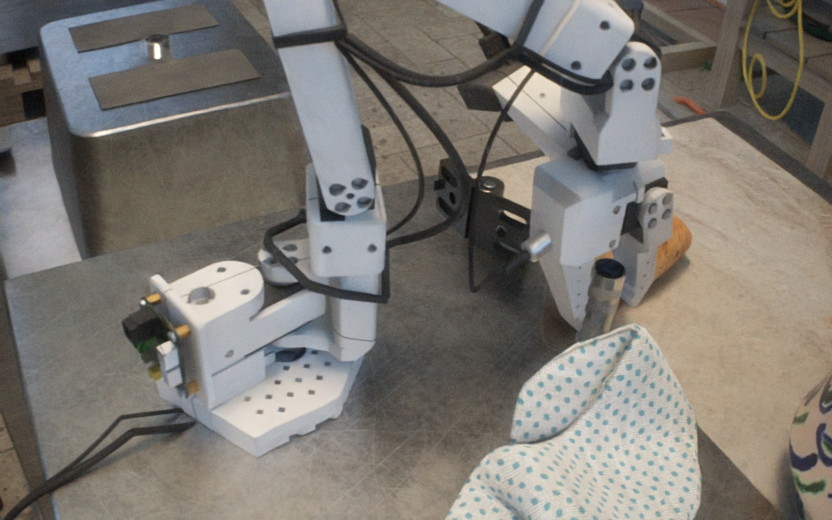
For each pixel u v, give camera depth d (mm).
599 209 396
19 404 669
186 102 1266
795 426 394
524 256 411
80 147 1193
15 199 1554
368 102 2007
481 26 446
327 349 439
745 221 604
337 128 349
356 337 425
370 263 393
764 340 503
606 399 412
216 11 1551
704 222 600
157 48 1377
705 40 2321
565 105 415
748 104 2152
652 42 362
